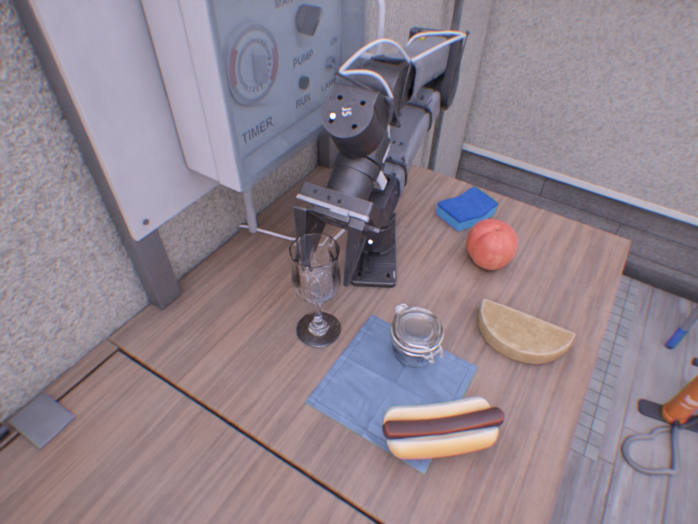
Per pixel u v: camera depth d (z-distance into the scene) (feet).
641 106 5.040
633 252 6.220
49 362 1.995
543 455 1.868
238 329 2.257
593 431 4.877
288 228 2.782
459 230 2.801
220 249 2.640
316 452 1.851
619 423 4.962
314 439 1.887
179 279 2.503
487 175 6.676
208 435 1.886
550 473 1.819
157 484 1.749
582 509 4.352
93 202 1.870
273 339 2.222
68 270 1.895
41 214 1.705
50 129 1.612
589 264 2.641
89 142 1.638
